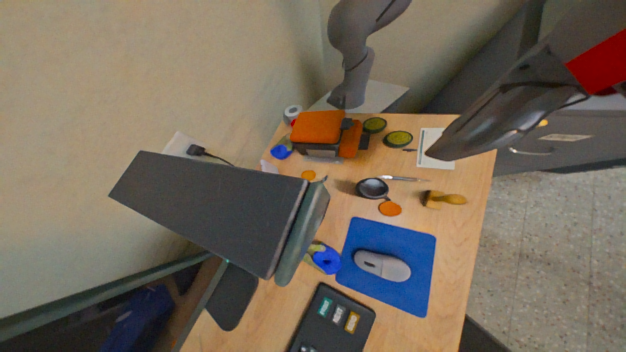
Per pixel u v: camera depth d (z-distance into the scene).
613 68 0.066
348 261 0.301
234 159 0.443
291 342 0.287
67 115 0.171
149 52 0.210
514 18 0.428
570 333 0.579
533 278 0.654
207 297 0.256
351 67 0.463
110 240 0.249
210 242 0.100
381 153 0.359
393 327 0.250
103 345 0.136
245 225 0.096
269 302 0.324
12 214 0.163
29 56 0.142
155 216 0.128
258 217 0.095
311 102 0.819
